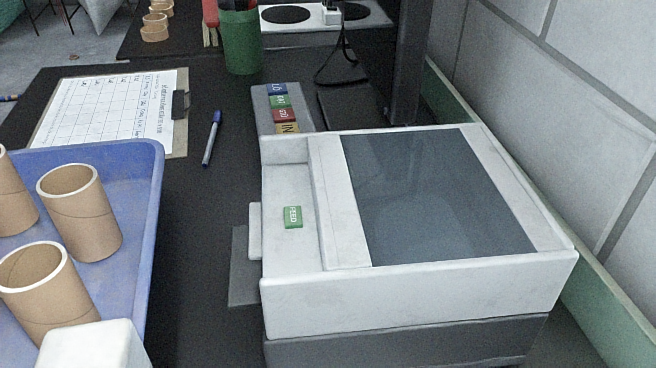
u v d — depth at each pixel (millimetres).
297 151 467
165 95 838
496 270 335
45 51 2935
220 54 1034
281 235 390
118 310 478
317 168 414
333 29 1100
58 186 508
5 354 440
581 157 476
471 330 383
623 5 406
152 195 533
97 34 3166
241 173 665
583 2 453
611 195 441
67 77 890
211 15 1004
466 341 393
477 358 414
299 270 360
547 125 526
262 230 401
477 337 391
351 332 367
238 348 448
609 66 428
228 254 543
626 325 407
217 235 567
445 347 395
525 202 380
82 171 511
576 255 337
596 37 441
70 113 785
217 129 757
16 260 409
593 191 464
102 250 523
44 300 388
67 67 931
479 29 658
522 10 554
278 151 464
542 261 335
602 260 467
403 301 345
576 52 469
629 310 404
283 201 424
